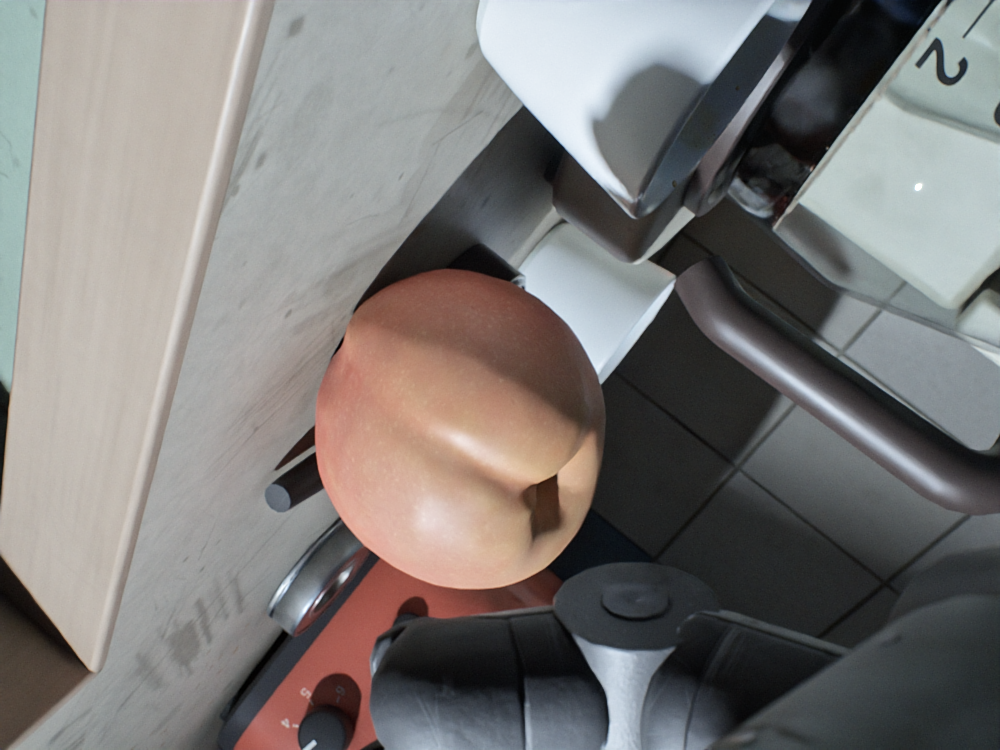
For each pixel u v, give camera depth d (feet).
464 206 1.031
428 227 0.978
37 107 0.637
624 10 0.668
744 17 0.644
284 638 1.804
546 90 0.723
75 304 0.717
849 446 2.887
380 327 0.894
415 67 0.720
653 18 0.661
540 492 0.948
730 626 0.523
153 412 0.736
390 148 0.776
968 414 2.667
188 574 1.060
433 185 0.912
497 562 0.899
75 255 0.690
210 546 1.061
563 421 0.875
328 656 1.675
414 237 0.962
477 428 0.849
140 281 0.668
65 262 0.699
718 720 0.493
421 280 0.928
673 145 0.835
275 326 0.816
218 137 0.572
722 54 0.647
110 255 0.671
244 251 0.683
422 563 0.905
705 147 0.845
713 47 0.648
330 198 0.744
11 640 0.997
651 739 0.513
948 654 0.309
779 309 2.791
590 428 0.930
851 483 2.941
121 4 0.558
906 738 0.282
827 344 2.772
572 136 0.734
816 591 3.191
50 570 0.943
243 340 0.780
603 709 0.526
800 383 0.987
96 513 0.847
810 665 0.491
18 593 1.003
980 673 0.298
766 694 0.488
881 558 3.013
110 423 0.769
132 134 0.604
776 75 0.984
